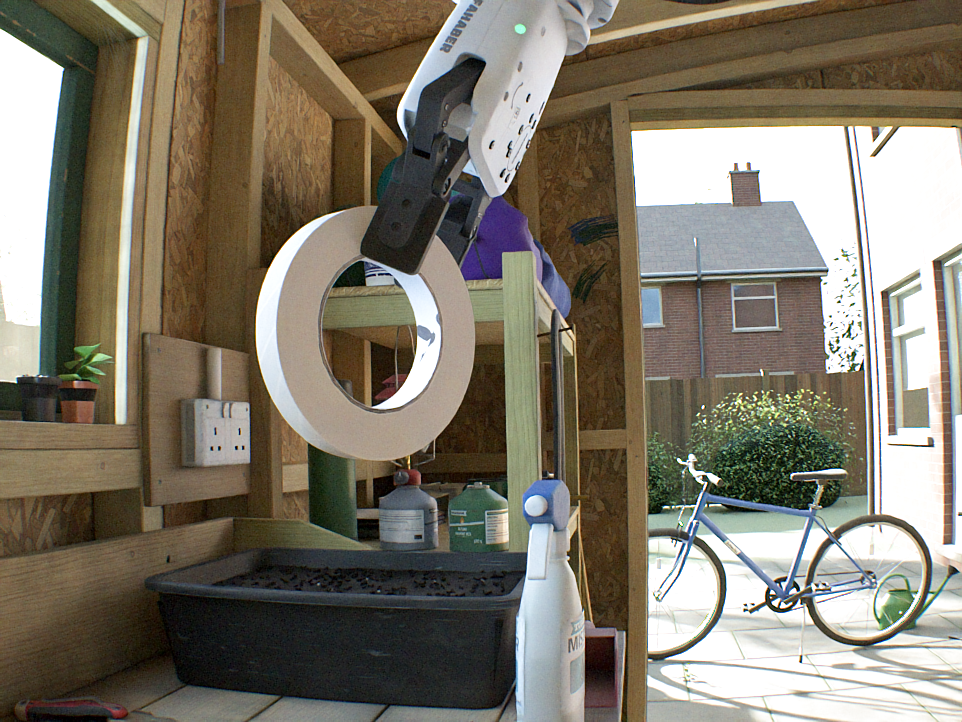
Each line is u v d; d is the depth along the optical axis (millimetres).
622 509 2180
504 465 2169
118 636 873
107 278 995
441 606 774
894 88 2146
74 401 899
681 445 12140
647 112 2190
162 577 868
